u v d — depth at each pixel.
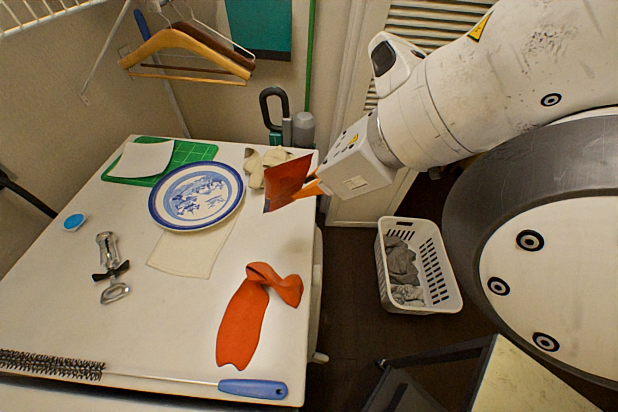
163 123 1.157
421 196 2.020
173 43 0.671
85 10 0.707
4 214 0.557
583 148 0.066
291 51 1.022
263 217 0.620
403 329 1.344
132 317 0.450
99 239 0.512
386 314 1.392
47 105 0.632
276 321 0.463
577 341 0.068
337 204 1.537
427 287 1.478
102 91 0.801
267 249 0.562
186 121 1.344
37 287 0.472
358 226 1.754
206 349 0.426
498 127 0.147
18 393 0.365
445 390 1.170
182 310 0.465
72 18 0.671
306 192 0.341
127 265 0.501
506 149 0.086
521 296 0.076
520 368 0.476
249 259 0.543
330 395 1.135
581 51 0.102
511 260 0.076
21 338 0.413
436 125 0.161
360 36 0.873
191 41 0.664
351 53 0.953
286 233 0.593
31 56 0.581
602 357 0.065
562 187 0.065
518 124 0.140
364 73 0.886
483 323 1.387
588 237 0.061
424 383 1.185
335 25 0.936
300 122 0.899
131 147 0.740
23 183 0.593
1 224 0.552
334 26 0.939
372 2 0.716
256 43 0.938
